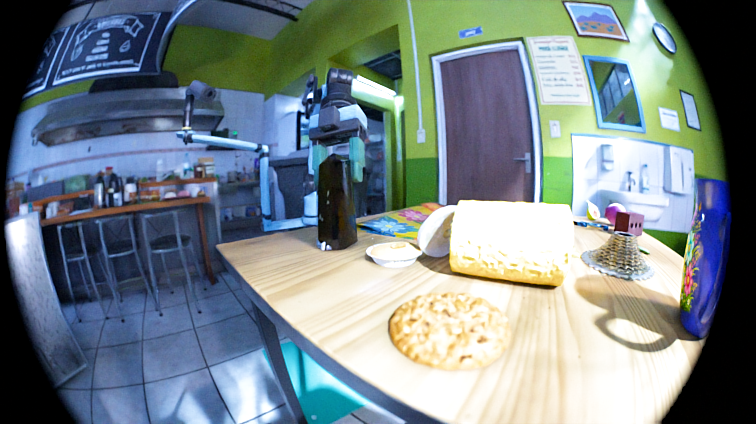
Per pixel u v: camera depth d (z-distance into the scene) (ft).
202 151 10.823
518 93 4.387
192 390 1.774
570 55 2.934
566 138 3.599
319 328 0.477
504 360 0.317
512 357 0.318
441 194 6.117
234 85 11.609
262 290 0.650
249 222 13.652
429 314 0.445
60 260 1.614
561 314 0.401
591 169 3.252
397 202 13.369
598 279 0.499
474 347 0.332
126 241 3.184
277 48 11.940
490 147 5.187
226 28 9.783
